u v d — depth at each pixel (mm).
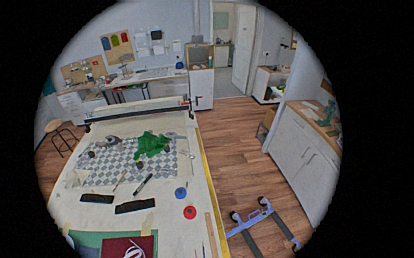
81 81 2743
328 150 1008
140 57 2646
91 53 2440
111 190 781
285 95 1454
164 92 2594
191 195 732
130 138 1122
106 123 1331
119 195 756
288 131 1526
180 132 1135
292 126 1450
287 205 1468
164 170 863
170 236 591
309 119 1186
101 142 1029
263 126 2080
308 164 1265
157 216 661
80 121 2915
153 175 841
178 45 2573
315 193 1173
